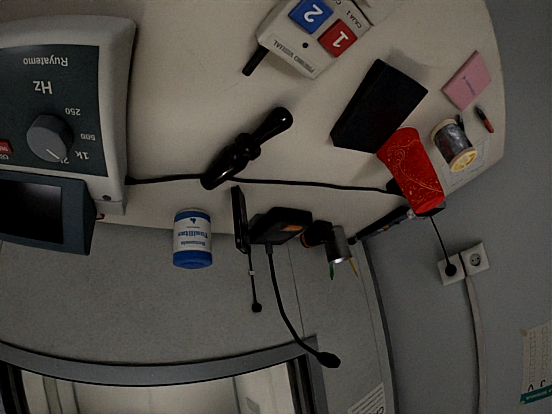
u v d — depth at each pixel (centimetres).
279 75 16.5
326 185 34.6
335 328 52.5
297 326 47.4
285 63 15.4
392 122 20.4
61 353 19.1
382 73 14.6
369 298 65.7
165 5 9.0
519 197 31.4
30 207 12.9
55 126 9.3
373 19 9.7
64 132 10.2
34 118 8.3
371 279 71.1
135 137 19.4
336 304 57.0
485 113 20.2
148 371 26.6
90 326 25.4
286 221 39.3
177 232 33.1
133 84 14.0
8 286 17.0
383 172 34.1
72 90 8.4
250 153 21.0
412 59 14.5
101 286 30.2
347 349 50.7
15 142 8.8
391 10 8.8
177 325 34.7
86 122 11.0
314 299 54.0
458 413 27.5
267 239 45.8
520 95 26.2
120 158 17.3
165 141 21.1
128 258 35.7
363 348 53.5
